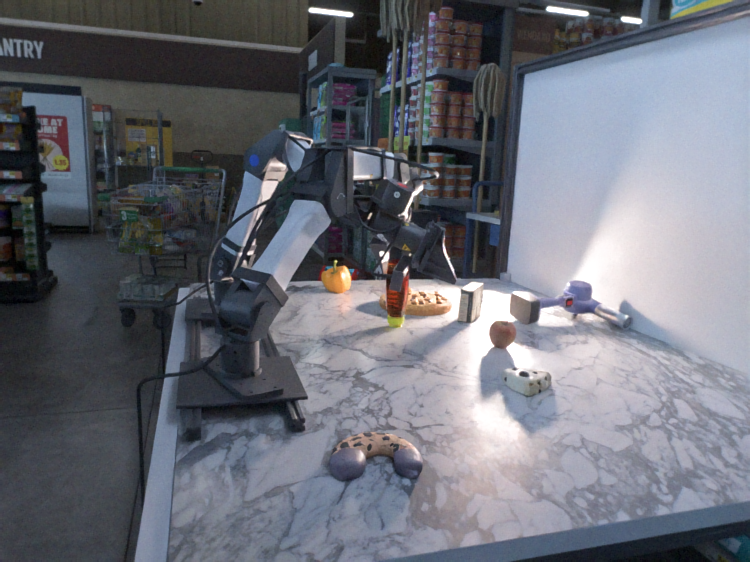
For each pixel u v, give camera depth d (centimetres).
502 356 121.2
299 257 101.1
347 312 152.0
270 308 93.9
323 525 62.0
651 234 140.2
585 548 65.6
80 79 1012.9
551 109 179.1
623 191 149.2
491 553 60.6
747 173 115.3
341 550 58.1
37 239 434.9
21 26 969.4
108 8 1008.0
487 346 127.6
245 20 1072.9
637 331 145.2
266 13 1083.4
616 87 151.0
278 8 1087.7
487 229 354.7
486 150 342.8
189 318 130.4
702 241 126.0
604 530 64.5
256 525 61.5
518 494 69.5
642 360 122.4
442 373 109.6
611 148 153.3
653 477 74.8
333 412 90.3
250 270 95.7
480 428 86.9
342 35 837.4
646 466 77.5
